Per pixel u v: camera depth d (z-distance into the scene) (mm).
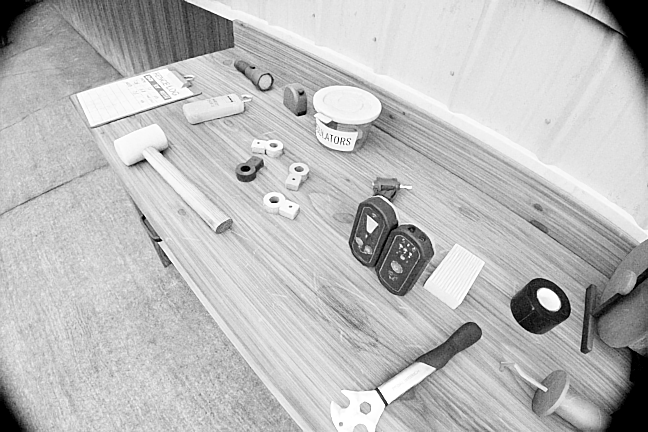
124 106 816
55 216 1607
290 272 526
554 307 477
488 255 586
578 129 543
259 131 791
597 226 547
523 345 469
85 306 1300
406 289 476
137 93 866
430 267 557
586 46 469
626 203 532
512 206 668
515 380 432
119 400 1075
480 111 678
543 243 619
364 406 400
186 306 1355
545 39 515
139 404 1077
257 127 802
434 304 509
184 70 992
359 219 497
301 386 411
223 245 551
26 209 1618
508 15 541
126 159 632
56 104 2357
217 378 1173
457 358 451
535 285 488
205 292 493
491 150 649
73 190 1745
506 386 425
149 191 622
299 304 489
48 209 1634
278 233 579
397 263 468
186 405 1096
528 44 541
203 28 1356
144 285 1400
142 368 1163
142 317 1300
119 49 2498
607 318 458
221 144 742
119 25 2217
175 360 1200
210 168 682
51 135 2079
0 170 1806
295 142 772
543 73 547
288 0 918
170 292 1391
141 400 1087
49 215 1608
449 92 710
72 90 2517
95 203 1695
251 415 1098
